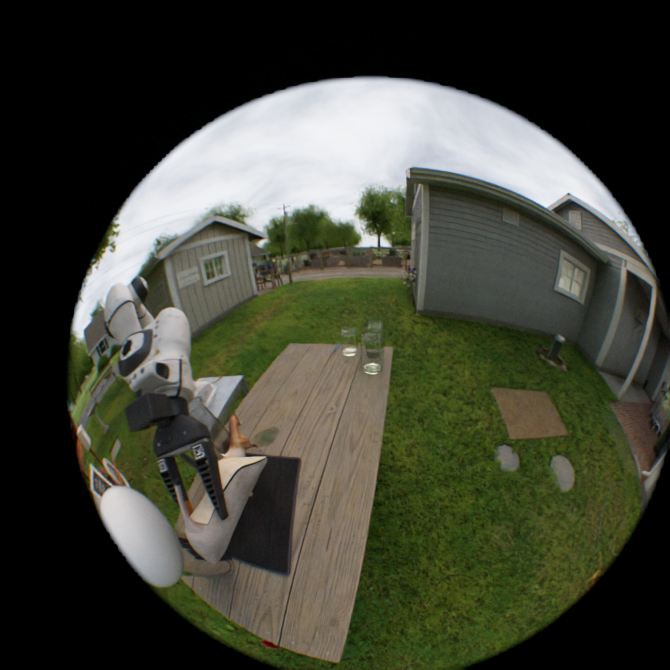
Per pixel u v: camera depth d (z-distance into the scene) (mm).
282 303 4387
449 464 1207
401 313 3354
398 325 2966
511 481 1016
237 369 2159
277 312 3815
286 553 281
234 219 13501
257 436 546
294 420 605
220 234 3058
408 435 1416
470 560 635
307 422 600
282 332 2854
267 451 506
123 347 111
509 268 2395
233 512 185
